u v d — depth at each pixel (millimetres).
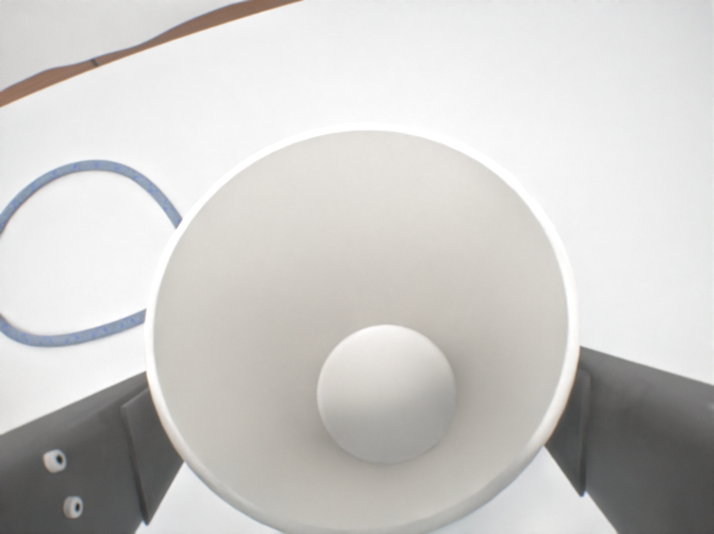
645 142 214
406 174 109
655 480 55
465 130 229
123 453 73
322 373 186
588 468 74
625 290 189
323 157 107
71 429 63
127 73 279
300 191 114
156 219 233
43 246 236
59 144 264
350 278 155
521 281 101
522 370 100
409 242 134
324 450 150
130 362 205
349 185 116
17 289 228
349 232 133
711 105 218
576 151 217
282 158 103
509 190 91
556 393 75
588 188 209
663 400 56
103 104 272
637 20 246
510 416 94
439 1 268
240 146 243
